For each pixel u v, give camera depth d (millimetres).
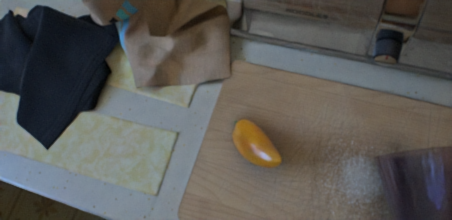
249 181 451
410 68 466
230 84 499
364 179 430
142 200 476
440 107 446
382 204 419
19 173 517
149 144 500
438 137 434
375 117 454
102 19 505
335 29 485
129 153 500
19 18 584
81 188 495
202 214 447
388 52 423
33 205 1301
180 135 499
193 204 452
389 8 398
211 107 505
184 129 501
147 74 513
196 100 513
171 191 474
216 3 562
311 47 497
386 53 423
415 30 404
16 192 1328
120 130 514
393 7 396
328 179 438
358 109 460
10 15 580
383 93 462
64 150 517
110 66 552
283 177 446
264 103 482
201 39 530
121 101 530
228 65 506
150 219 466
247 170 456
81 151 512
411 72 472
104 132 517
